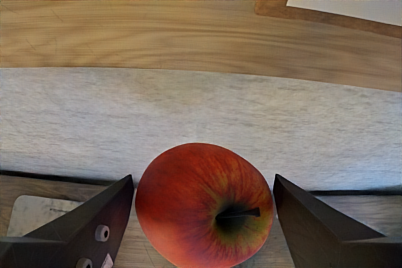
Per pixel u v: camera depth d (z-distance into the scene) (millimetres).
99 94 209
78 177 467
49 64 145
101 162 374
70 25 117
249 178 111
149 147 311
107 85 197
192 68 147
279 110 220
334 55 129
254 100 208
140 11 111
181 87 197
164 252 106
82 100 218
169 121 248
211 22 116
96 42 129
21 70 178
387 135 253
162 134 275
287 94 198
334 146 285
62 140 304
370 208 459
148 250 416
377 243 54
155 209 103
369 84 148
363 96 192
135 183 478
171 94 206
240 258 110
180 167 107
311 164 344
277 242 430
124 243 418
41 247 59
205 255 103
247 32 120
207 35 123
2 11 107
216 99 210
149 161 358
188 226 99
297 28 115
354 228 74
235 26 117
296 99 203
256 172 119
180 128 261
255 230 109
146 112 234
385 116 217
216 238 106
